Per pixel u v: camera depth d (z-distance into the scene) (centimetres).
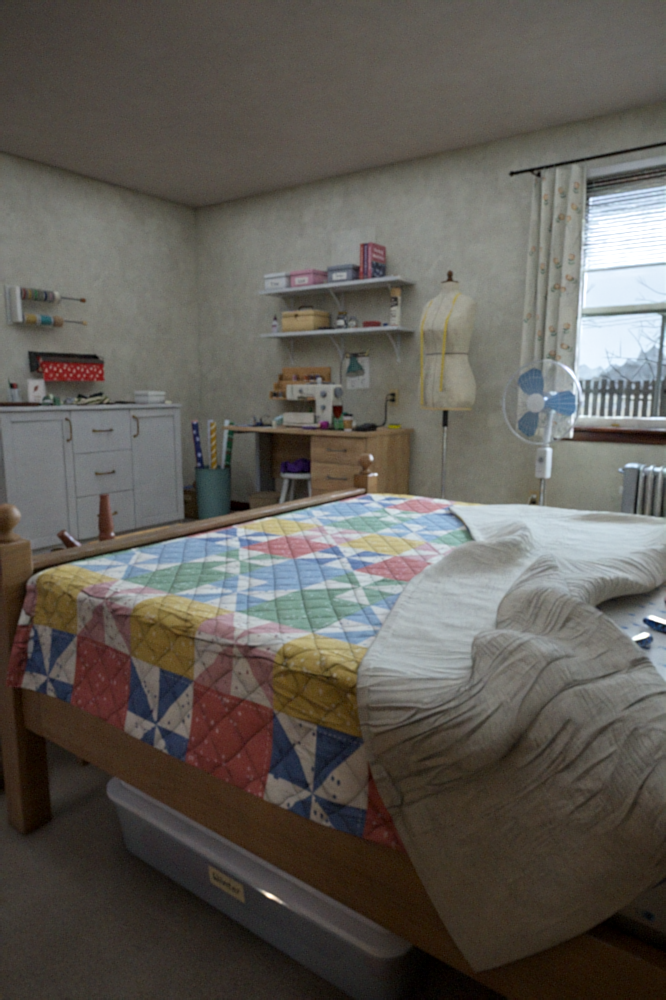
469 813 80.9
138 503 442.1
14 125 363.2
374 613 117.7
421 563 151.7
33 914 127.2
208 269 528.1
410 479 444.7
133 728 119.0
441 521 199.9
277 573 143.0
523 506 214.7
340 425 416.8
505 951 79.1
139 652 119.0
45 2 247.4
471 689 82.3
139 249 489.7
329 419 424.4
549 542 168.0
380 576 141.0
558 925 74.3
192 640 110.6
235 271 511.6
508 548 145.6
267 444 486.2
